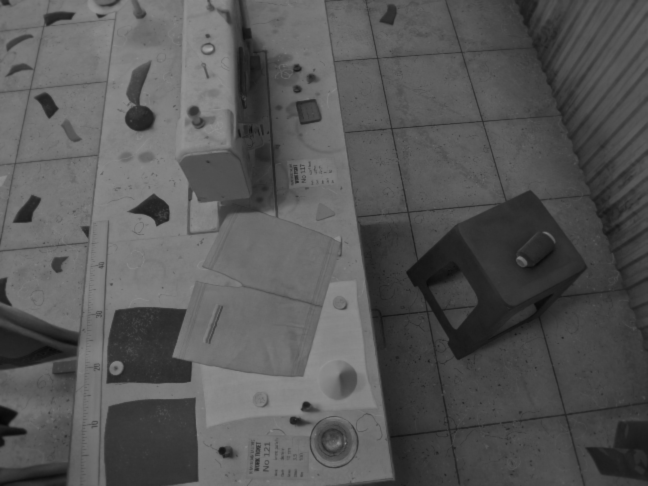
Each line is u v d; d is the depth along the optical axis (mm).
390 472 770
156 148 1024
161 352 848
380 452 783
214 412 807
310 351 850
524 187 1855
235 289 894
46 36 2183
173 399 815
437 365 1580
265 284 897
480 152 1920
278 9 1194
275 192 982
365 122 1978
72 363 1559
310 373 834
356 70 2092
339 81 2067
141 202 968
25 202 1826
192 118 717
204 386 825
